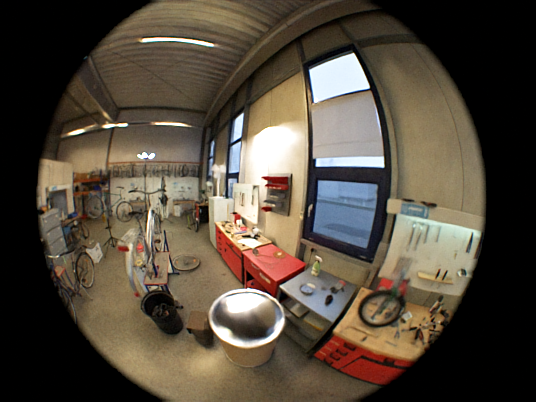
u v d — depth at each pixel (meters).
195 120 6.168
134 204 4.421
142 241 0.975
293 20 0.685
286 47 1.698
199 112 5.905
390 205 0.725
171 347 0.532
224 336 0.504
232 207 3.413
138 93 2.742
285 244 2.166
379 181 0.905
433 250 0.341
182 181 6.364
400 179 0.784
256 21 1.058
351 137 1.094
